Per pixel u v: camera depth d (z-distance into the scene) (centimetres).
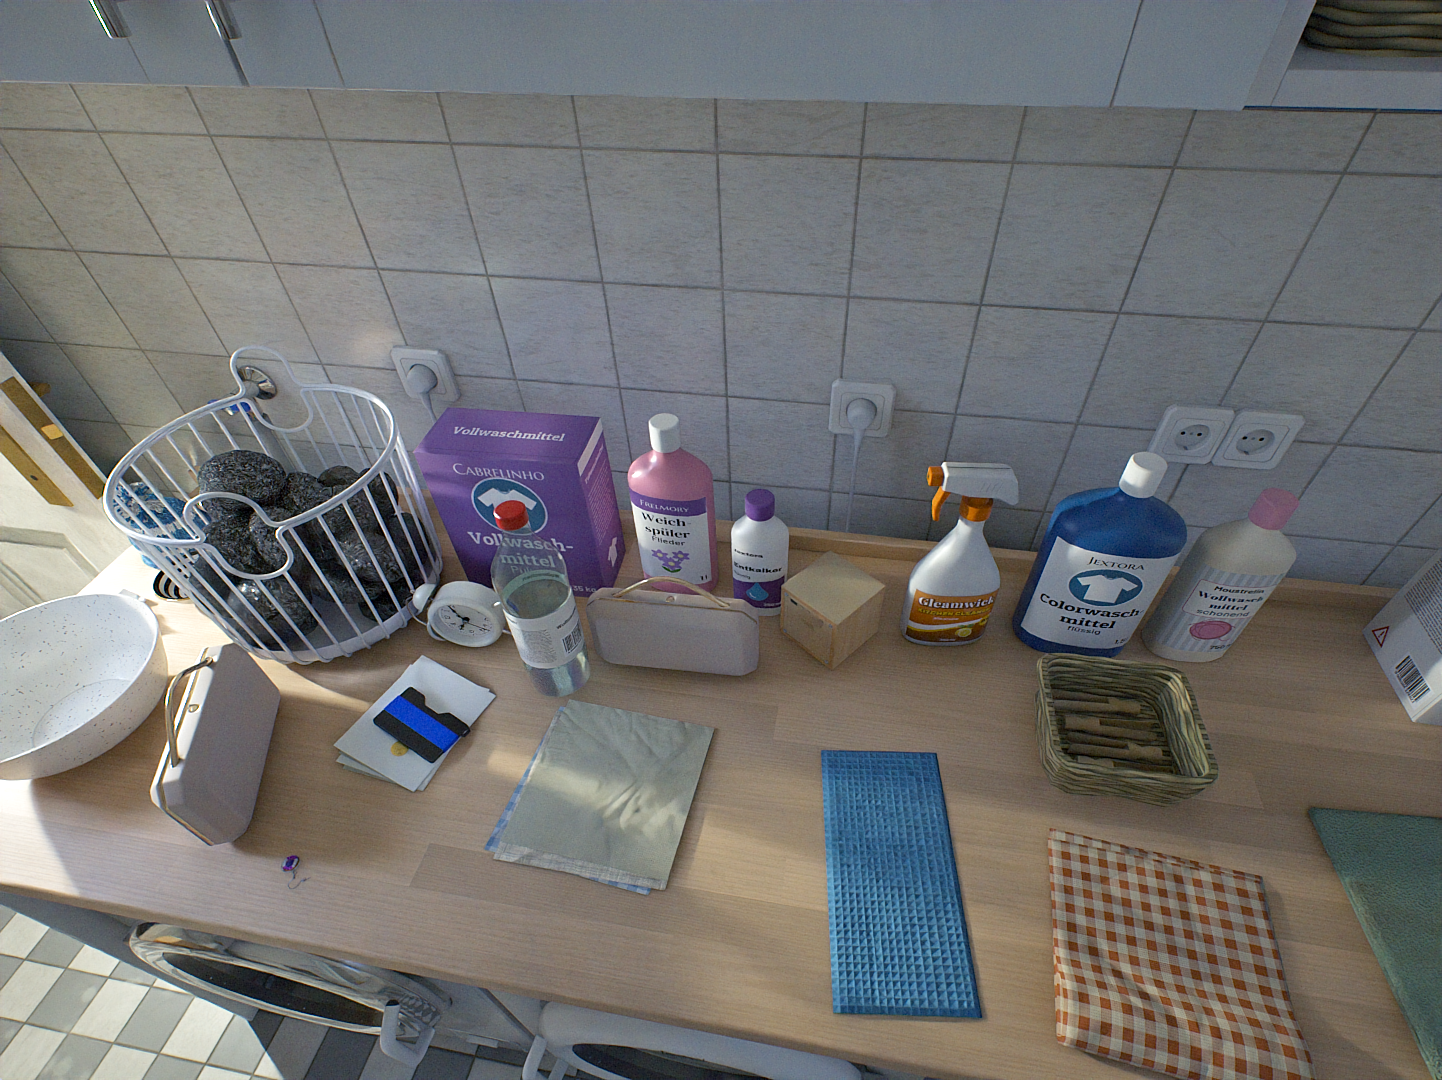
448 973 66.6
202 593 85.9
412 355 100.3
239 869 73.4
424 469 85.8
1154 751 78.0
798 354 91.1
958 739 82.2
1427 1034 60.5
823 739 82.6
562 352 97.0
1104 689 84.8
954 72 41.1
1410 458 86.7
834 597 85.9
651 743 82.2
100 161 88.9
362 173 84.3
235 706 76.1
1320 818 73.8
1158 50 38.8
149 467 129.3
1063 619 85.3
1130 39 38.7
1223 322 79.3
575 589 97.9
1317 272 74.1
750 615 81.4
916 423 95.2
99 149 87.8
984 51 40.1
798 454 102.2
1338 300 75.7
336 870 73.2
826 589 86.8
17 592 134.2
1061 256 77.4
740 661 84.4
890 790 77.8
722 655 84.0
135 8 46.2
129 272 100.0
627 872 72.1
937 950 66.5
